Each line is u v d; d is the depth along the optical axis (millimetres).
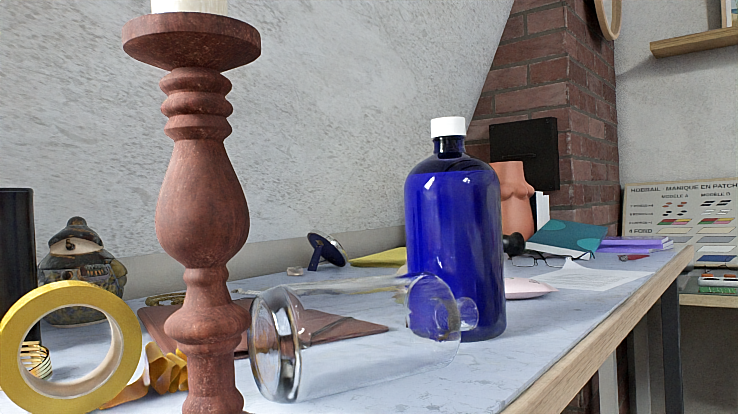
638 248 1160
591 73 1728
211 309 286
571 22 1544
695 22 1872
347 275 1036
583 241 1143
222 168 287
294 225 1200
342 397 377
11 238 529
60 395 363
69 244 653
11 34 643
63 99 717
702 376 1899
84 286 370
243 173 1019
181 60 281
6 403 399
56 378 456
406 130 1401
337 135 1191
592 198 1677
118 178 824
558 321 572
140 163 843
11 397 346
